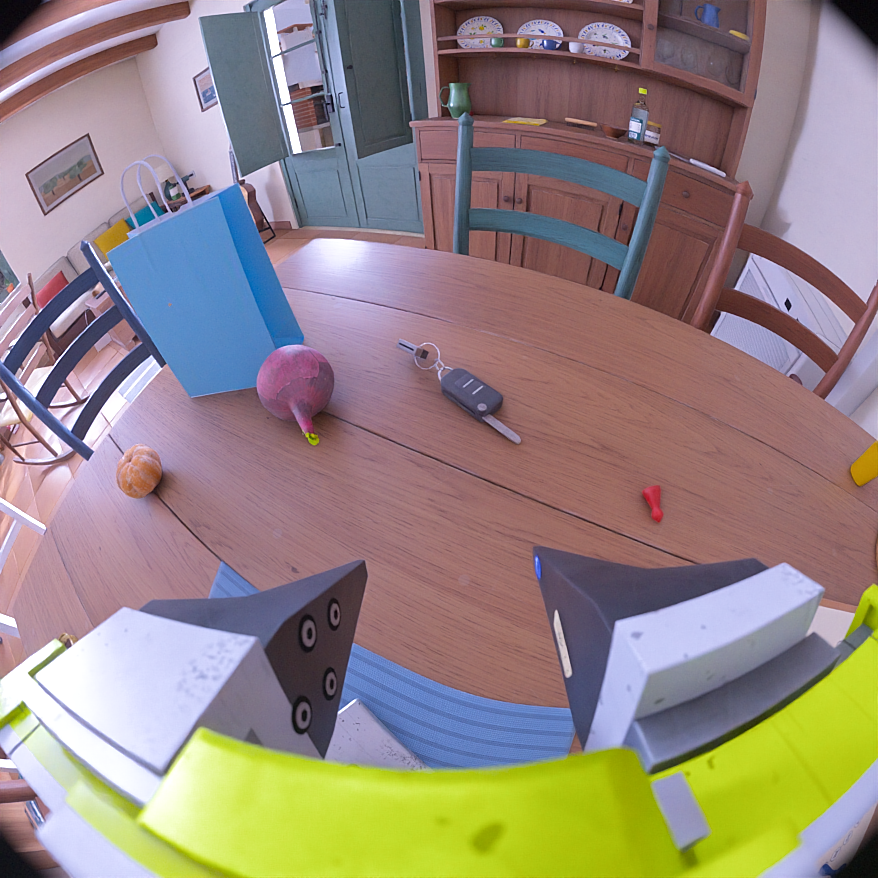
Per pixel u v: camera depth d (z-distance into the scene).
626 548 0.236
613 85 0.857
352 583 0.090
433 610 0.224
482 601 0.226
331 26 0.950
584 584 0.059
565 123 1.140
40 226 1.265
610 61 0.670
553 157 0.460
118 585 0.227
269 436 0.316
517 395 0.325
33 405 0.423
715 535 0.231
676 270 1.141
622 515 0.252
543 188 1.172
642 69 0.635
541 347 0.361
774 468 0.256
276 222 2.531
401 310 0.414
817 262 0.296
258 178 2.162
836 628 0.140
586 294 0.419
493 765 0.158
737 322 0.919
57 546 0.247
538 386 0.330
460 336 0.376
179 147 2.002
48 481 1.210
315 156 1.877
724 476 0.260
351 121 1.166
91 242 1.815
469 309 0.404
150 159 1.995
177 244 0.213
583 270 1.398
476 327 0.384
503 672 0.196
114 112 1.242
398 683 0.195
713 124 0.747
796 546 0.207
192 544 0.255
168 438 0.325
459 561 0.243
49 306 0.419
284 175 2.089
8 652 0.579
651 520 0.246
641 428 0.296
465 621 0.218
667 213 0.974
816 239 0.551
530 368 0.344
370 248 0.524
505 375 0.340
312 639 0.059
